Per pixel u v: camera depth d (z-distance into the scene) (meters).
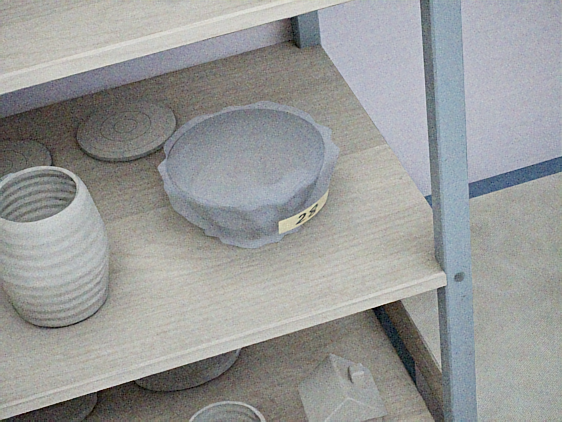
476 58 1.699
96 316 1.280
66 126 1.513
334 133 1.450
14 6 1.110
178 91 1.540
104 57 1.052
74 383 1.218
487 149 1.782
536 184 1.736
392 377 1.601
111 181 1.431
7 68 1.042
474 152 1.778
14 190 1.269
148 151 1.453
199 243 1.341
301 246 1.322
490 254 1.648
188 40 1.065
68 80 1.554
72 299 1.246
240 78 1.546
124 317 1.275
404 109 1.710
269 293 1.277
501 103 1.748
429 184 1.785
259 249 1.325
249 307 1.266
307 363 1.633
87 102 1.544
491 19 1.675
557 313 1.562
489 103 1.743
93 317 1.279
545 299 1.581
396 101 1.700
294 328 1.255
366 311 1.688
